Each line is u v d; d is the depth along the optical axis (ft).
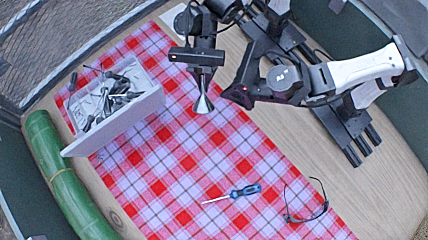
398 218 2.540
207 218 2.632
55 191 2.379
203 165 2.803
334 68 1.680
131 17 3.297
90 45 3.134
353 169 2.760
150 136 2.901
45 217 2.180
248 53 1.761
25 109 2.995
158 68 3.156
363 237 2.503
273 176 2.758
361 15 2.302
